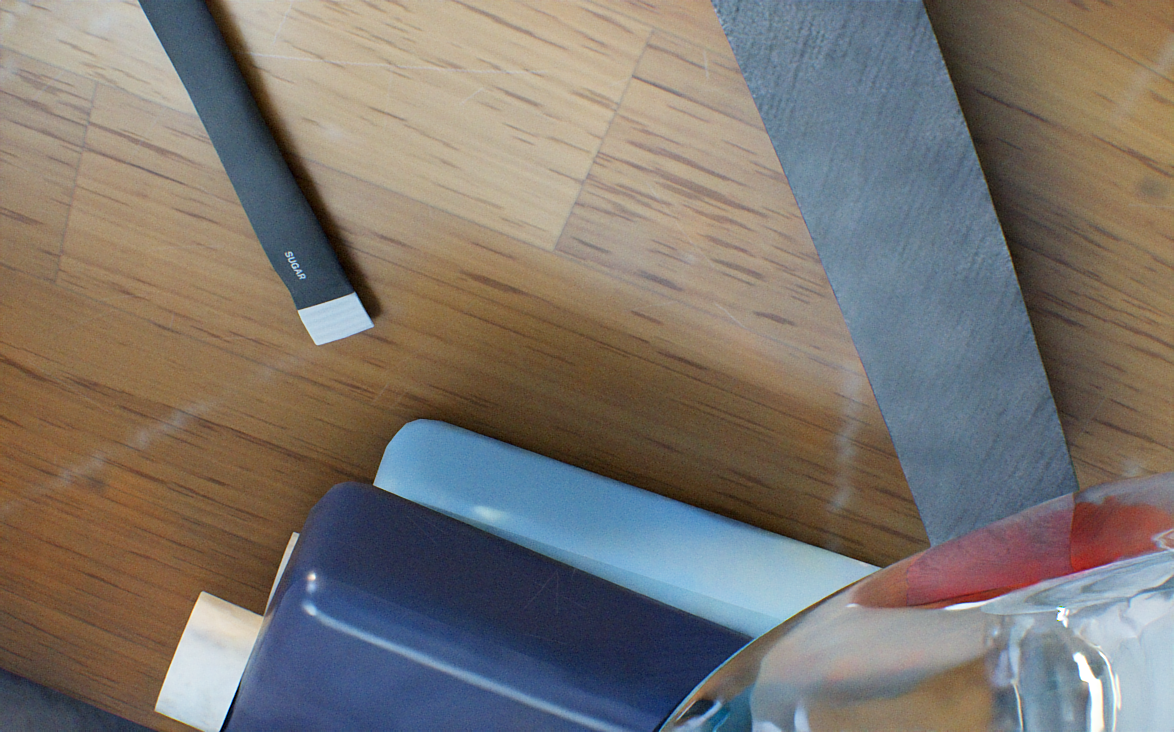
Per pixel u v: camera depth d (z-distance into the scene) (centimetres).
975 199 20.1
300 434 26.9
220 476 27.7
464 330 25.2
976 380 21.8
